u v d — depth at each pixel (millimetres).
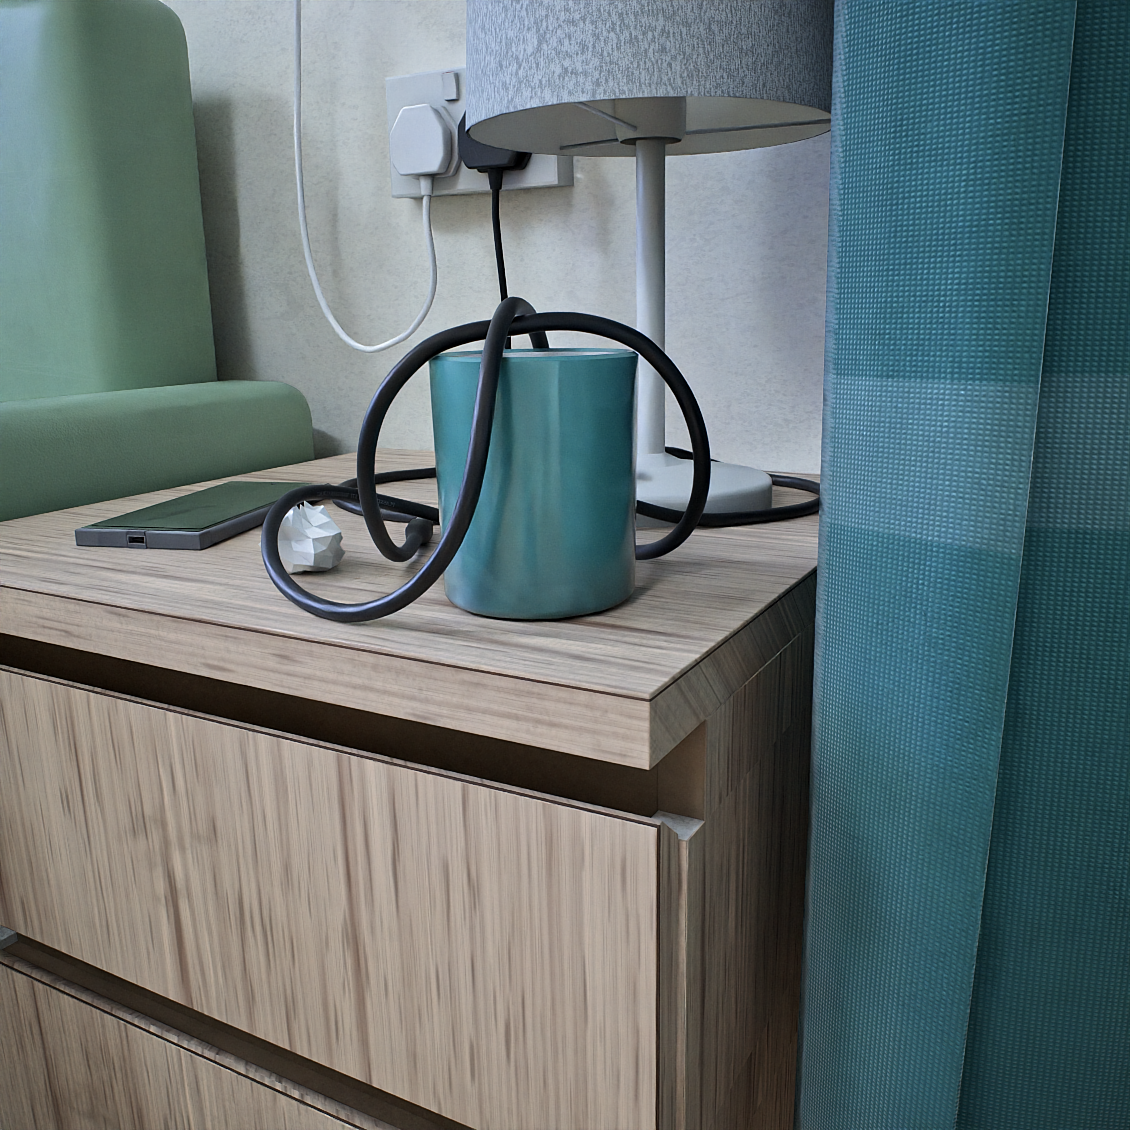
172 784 452
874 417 317
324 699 382
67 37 746
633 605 408
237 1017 467
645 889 343
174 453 734
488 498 377
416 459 816
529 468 371
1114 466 311
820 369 699
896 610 321
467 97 548
